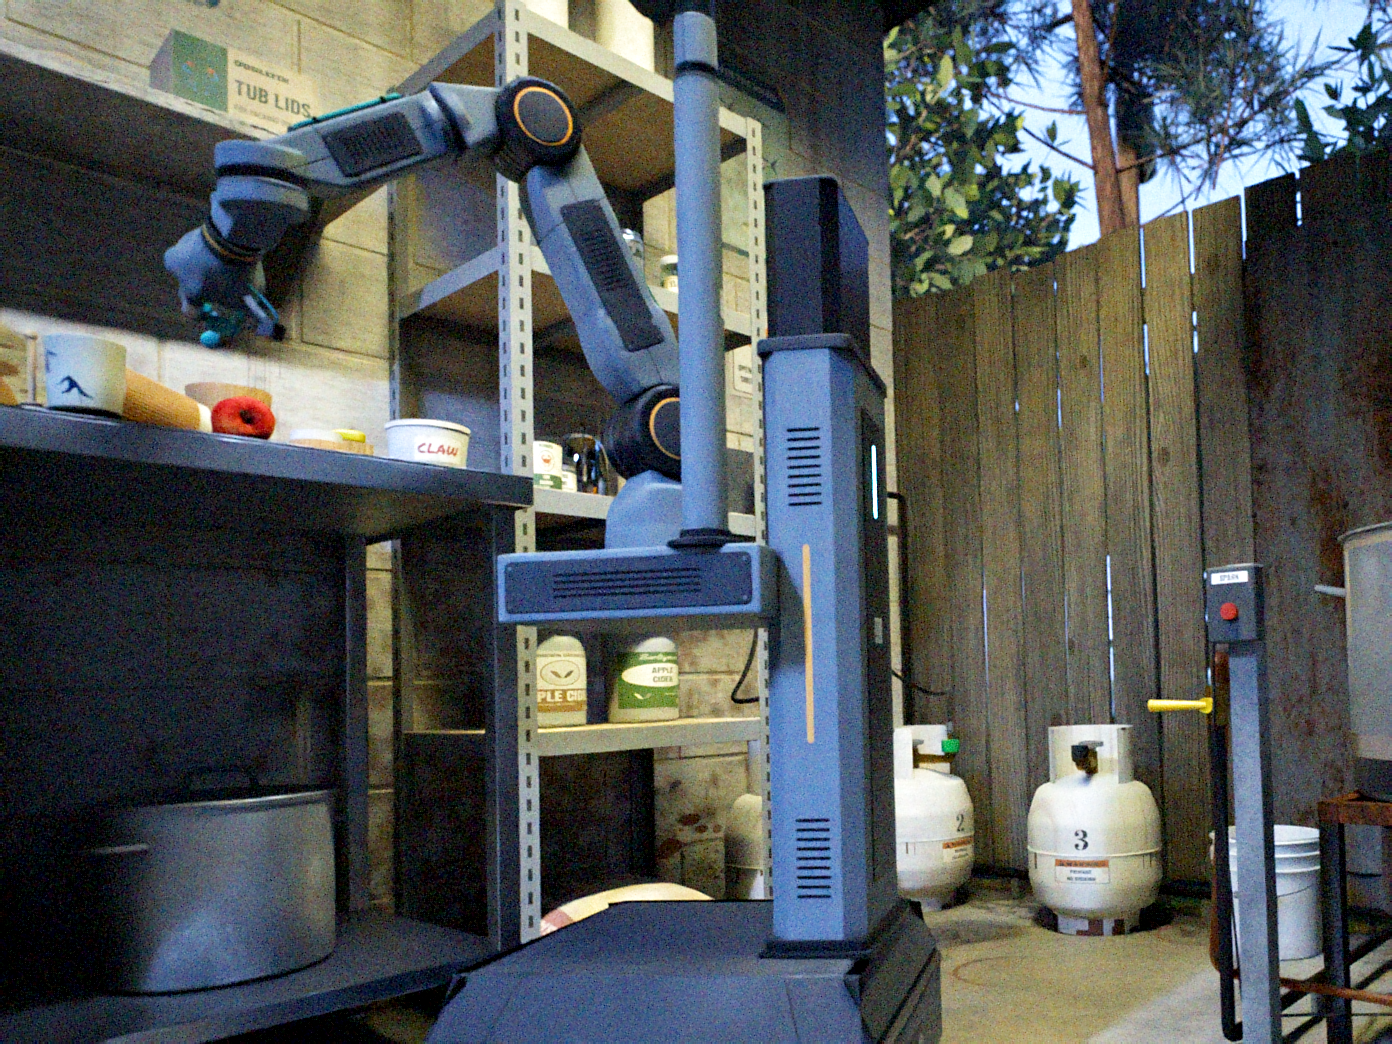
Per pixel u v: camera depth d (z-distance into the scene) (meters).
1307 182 2.516
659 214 2.576
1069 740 2.592
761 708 2.172
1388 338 2.390
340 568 1.935
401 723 2.017
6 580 1.614
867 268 1.469
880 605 1.393
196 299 1.192
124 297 1.742
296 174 1.132
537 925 1.775
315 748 1.936
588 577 1.221
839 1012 1.147
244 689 1.852
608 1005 1.183
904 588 3.101
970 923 2.557
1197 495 2.689
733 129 2.182
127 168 1.741
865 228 3.151
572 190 1.320
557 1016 1.183
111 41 1.742
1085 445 2.896
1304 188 2.520
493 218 2.244
